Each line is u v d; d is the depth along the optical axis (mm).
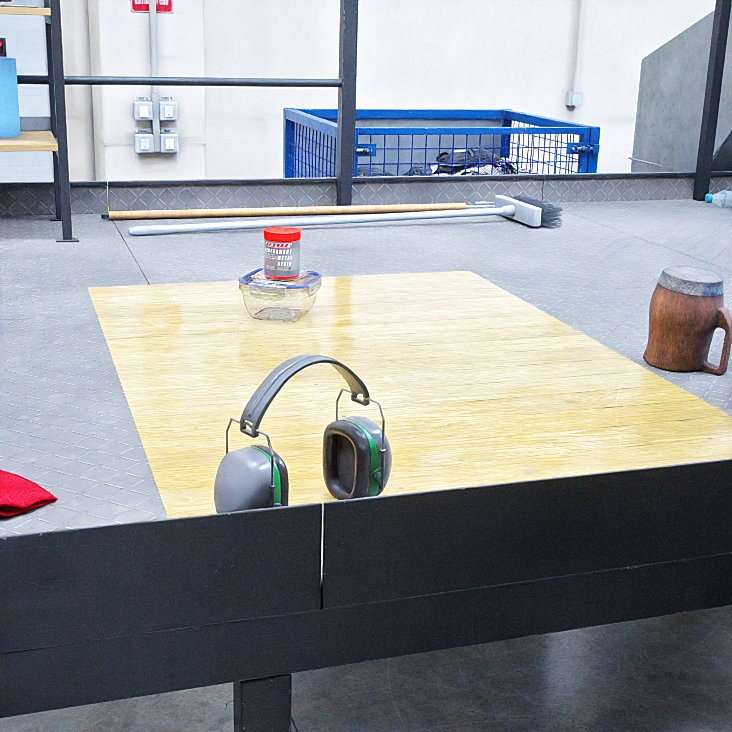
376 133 3831
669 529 1370
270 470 1304
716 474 1368
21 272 2651
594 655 3247
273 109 5218
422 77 5395
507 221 3517
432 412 1794
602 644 3306
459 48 5410
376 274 2742
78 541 1136
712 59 3893
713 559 1413
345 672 3125
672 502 1359
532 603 1345
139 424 1703
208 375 1942
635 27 5664
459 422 1753
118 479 1504
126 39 4453
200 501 1443
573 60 5612
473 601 1317
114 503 1431
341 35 3474
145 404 1790
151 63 4487
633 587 1386
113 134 4545
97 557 1147
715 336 2286
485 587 1317
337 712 2945
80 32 4858
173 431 1679
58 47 2861
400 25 5286
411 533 1256
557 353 2133
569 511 1315
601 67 5671
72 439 1638
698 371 2051
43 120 3231
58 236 3078
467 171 4285
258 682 1259
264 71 5153
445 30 5362
